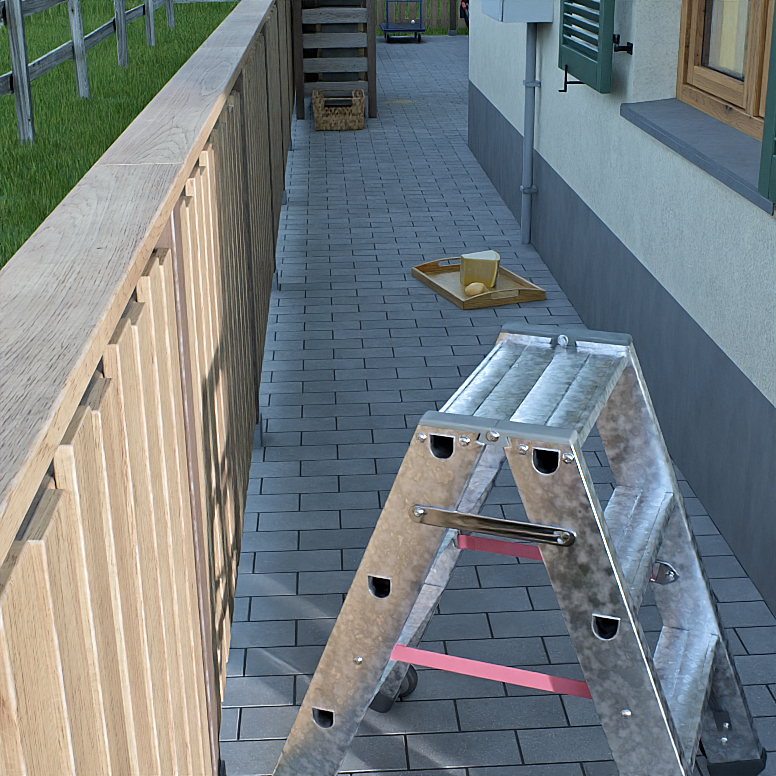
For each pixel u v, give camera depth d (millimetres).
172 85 2311
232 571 2451
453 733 2192
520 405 1651
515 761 2116
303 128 8431
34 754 800
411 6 14654
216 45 3028
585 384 1722
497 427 1534
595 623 1593
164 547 1456
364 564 1673
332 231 5676
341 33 8606
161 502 1443
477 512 2036
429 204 6181
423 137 8038
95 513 1038
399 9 14659
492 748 2151
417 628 1987
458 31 15396
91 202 1364
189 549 1708
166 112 1989
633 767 1633
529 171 5226
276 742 2173
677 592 1957
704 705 1791
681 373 3181
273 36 5357
